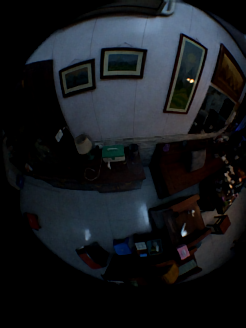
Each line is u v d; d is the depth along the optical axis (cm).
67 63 24.0
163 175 117.2
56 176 57.0
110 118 79.4
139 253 39.5
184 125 114.8
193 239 48.8
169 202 130.0
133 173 92.7
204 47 31.4
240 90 71.8
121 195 129.4
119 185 104.0
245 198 106.4
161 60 47.5
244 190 129.4
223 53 29.3
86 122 73.0
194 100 85.2
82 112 63.6
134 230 87.1
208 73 57.5
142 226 94.3
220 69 49.1
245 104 106.9
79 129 75.4
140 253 39.7
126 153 110.4
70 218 66.0
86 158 93.6
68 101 49.3
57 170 62.1
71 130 71.8
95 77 45.7
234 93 79.0
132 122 90.8
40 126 25.6
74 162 75.4
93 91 54.0
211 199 99.6
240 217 66.2
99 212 97.6
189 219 79.2
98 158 97.7
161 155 115.9
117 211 107.3
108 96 62.3
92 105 62.9
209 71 55.4
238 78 54.0
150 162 172.5
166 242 47.8
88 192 117.2
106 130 88.7
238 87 68.2
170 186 106.2
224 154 162.8
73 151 76.6
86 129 78.8
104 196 121.0
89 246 30.7
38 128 23.7
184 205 86.9
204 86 71.2
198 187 153.6
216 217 90.3
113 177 85.1
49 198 67.6
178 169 140.2
